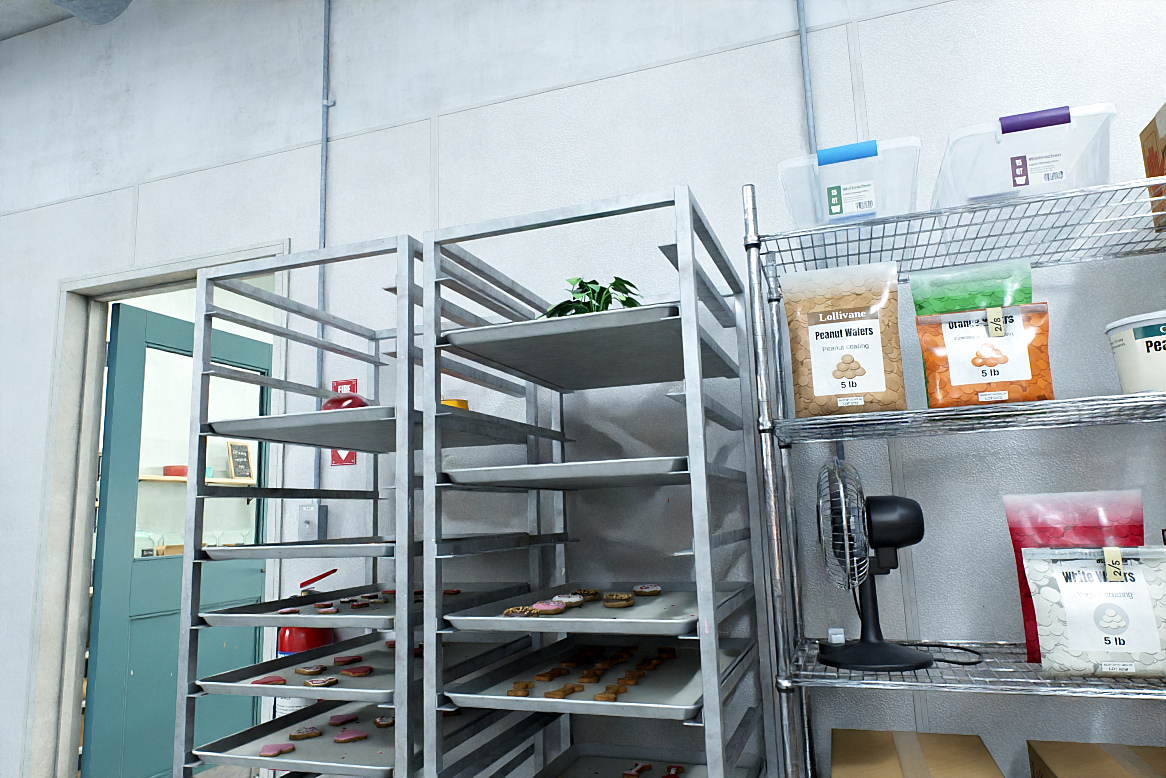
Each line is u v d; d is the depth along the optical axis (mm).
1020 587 1450
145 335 3054
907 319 1840
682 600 1656
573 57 2250
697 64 2115
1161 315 1309
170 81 2800
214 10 2776
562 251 2172
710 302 1681
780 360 1864
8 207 3002
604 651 1805
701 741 1860
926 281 1573
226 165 2648
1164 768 1383
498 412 2167
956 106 1872
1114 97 1759
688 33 2138
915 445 1794
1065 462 1689
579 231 2163
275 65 2638
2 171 3045
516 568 2082
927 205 1861
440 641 1371
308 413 1513
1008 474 1722
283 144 2575
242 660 3397
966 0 1899
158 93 2812
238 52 2706
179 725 1506
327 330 2406
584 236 2156
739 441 1931
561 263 2168
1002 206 1356
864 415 1384
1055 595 1310
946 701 1699
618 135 2165
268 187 2571
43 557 2657
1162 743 1562
